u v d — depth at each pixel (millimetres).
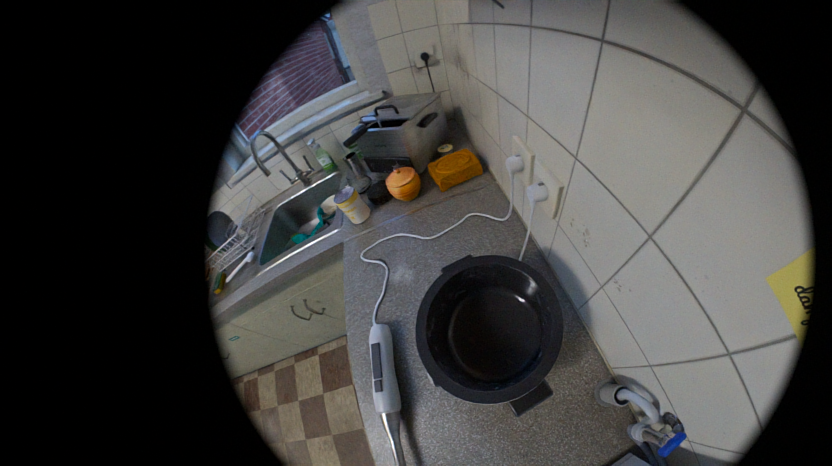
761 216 89
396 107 557
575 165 278
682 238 165
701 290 159
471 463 309
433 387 384
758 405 100
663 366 238
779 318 86
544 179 355
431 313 319
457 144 813
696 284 163
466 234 575
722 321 141
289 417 893
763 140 70
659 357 243
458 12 368
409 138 581
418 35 568
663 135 142
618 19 112
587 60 170
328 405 998
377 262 528
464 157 665
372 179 721
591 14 129
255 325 633
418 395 374
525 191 494
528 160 382
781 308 84
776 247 83
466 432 341
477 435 338
